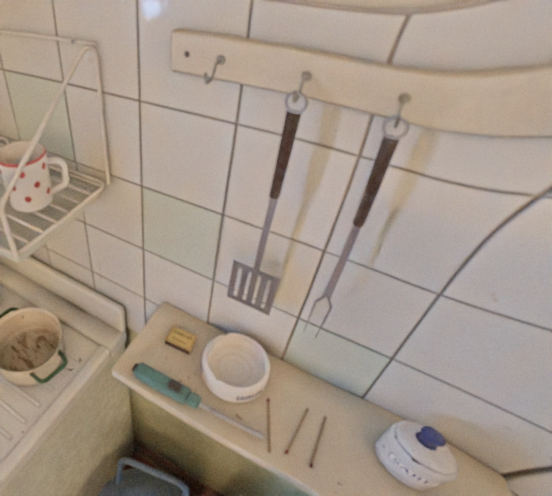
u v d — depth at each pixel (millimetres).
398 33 348
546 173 355
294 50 396
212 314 753
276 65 413
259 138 494
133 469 1124
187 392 643
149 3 476
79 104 643
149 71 532
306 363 675
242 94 474
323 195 486
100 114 616
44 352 942
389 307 516
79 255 922
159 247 731
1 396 863
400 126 389
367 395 630
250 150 511
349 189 462
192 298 760
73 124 679
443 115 346
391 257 475
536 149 349
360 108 387
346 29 369
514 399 495
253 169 524
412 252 454
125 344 1068
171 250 716
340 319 579
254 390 630
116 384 1086
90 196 669
